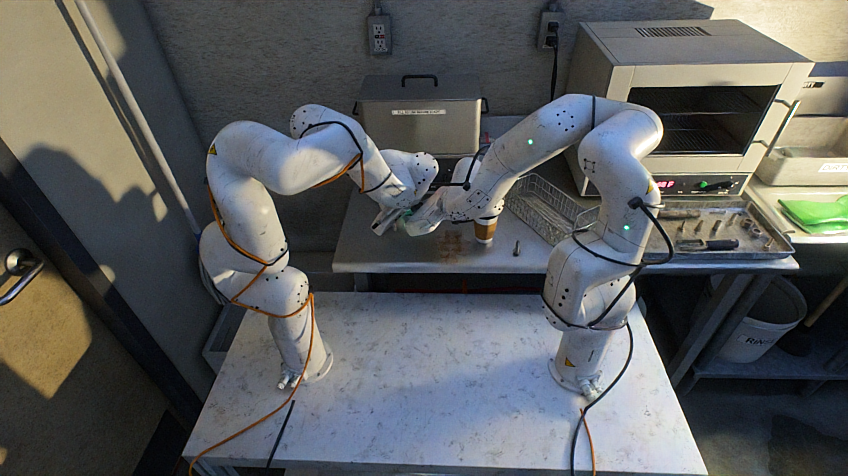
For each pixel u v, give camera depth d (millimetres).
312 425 925
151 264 1381
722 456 1572
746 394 1747
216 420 940
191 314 1599
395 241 1169
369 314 1146
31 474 1037
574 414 925
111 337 1285
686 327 1762
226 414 949
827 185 1312
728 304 1261
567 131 712
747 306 1363
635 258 720
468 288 1930
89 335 1206
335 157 692
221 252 761
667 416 916
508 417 925
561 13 1278
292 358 949
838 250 1121
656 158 1177
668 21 1264
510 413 931
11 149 935
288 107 1556
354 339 1088
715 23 1237
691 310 1826
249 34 1393
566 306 752
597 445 876
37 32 995
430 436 900
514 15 1329
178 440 1606
